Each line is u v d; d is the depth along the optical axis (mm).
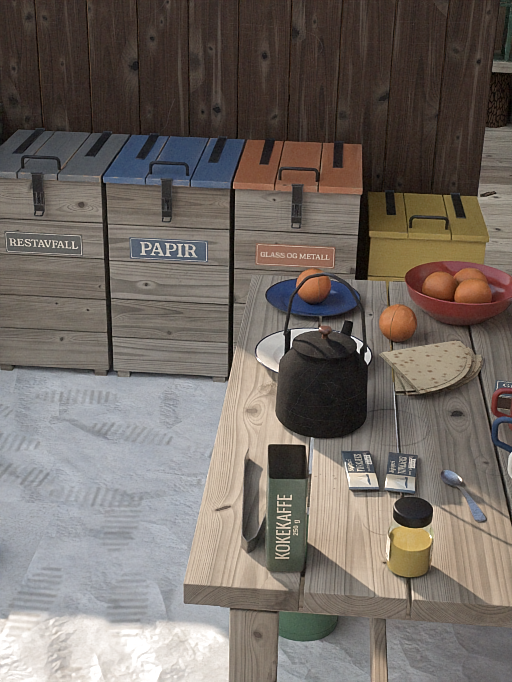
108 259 3447
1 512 2869
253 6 3619
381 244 3376
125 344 3503
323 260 3325
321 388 1772
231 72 3718
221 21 3649
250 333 2177
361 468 1711
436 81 3677
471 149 3764
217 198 3270
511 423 1734
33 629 2464
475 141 3752
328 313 2235
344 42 3646
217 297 3407
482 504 1652
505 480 1717
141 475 3040
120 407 3383
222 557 1521
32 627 2470
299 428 1812
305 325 2217
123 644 2426
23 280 3435
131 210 3307
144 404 3403
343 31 3631
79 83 3776
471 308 2148
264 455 1764
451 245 3359
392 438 1821
